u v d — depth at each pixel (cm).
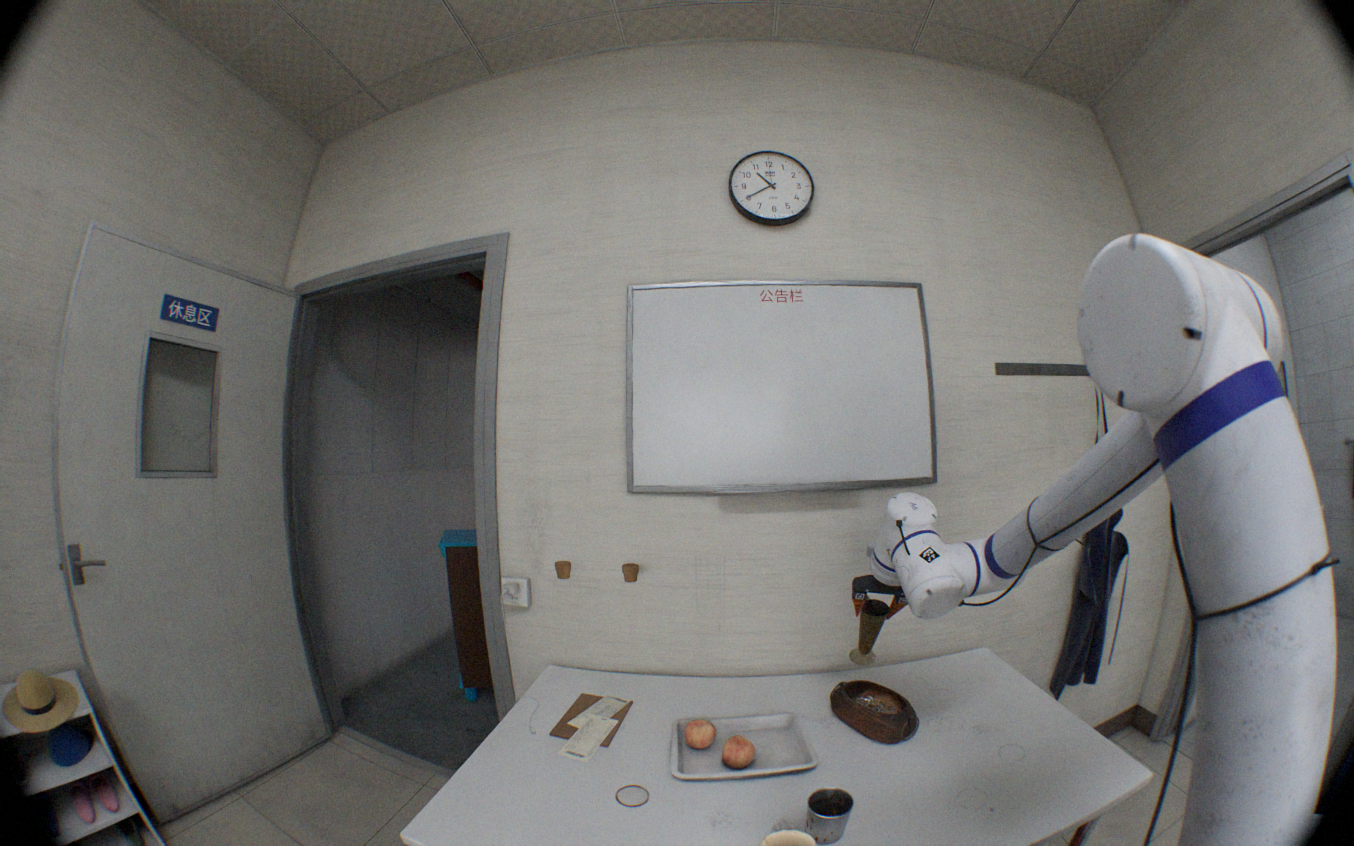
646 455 120.2
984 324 114.5
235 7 51.3
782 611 113.7
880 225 120.5
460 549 194.3
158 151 59.1
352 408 198.6
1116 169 111.5
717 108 129.6
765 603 114.4
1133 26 58.0
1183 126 64.1
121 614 44.7
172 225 77.1
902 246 119.3
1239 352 10.4
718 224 125.4
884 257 119.6
